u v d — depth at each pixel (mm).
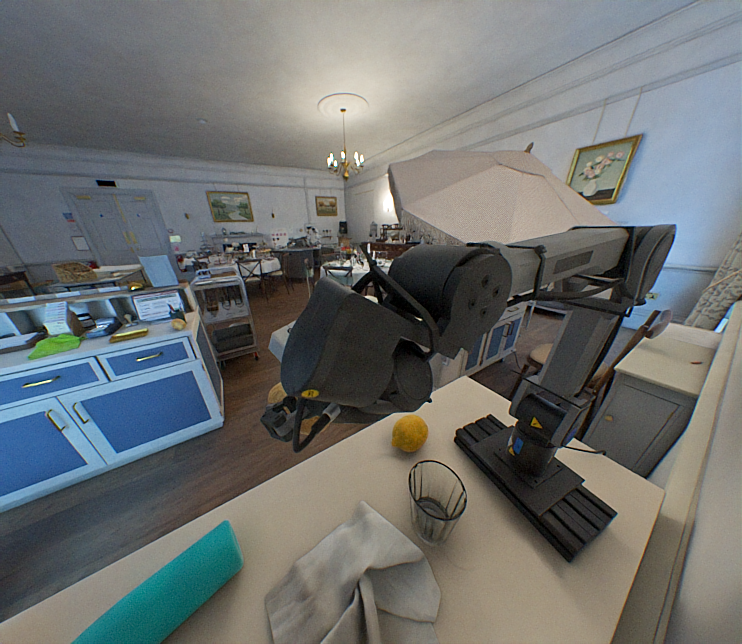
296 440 156
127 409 1284
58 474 1221
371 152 5907
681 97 2304
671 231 225
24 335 1209
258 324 3503
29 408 1078
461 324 139
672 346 1128
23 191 4798
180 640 290
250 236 7126
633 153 2609
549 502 378
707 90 2183
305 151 5650
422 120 4197
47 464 1183
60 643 291
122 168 5394
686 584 320
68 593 332
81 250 5499
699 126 2258
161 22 2068
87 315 1383
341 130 4504
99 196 5360
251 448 1511
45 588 939
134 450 1376
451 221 1174
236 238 6974
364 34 2275
